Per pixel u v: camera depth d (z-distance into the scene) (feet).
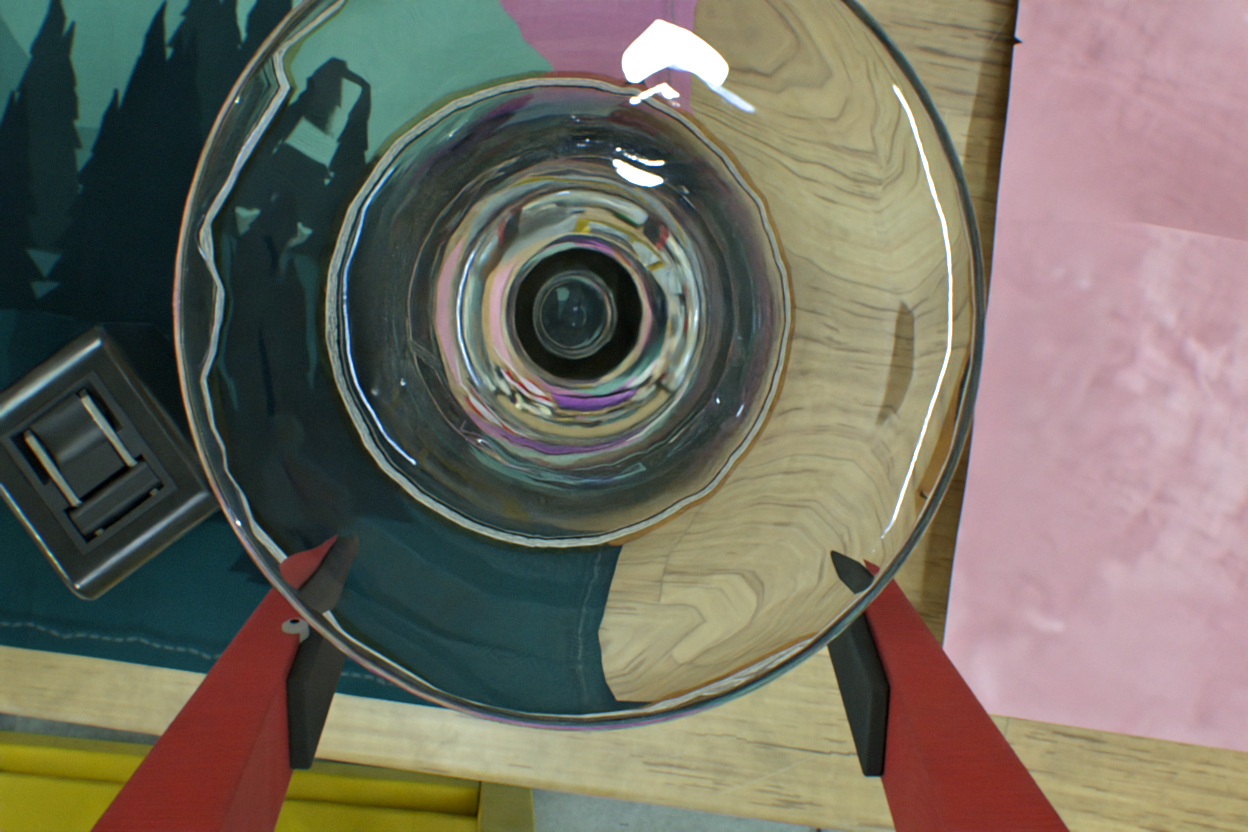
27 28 1.169
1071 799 1.263
